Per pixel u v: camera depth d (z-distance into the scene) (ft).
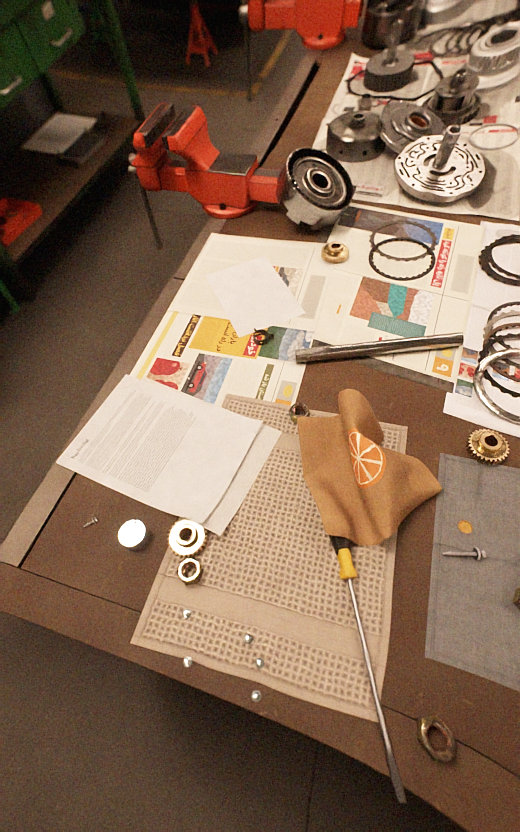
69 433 6.029
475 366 2.648
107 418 2.662
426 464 2.333
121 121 9.312
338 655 1.886
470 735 1.733
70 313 7.336
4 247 6.793
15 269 7.062
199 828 3.817
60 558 2.225
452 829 3.741
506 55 4.203
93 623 2.046
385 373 2.678
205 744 4.057
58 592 2.135
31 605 2.114
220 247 3.474
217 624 1.990
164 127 3.492
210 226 3.630
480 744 1.721
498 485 2.236
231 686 1.865
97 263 7.998
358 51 5.100
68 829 3.926
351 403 2.193
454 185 3.451
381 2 5.186
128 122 9.268
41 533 2.305
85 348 6.875
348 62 5.005
